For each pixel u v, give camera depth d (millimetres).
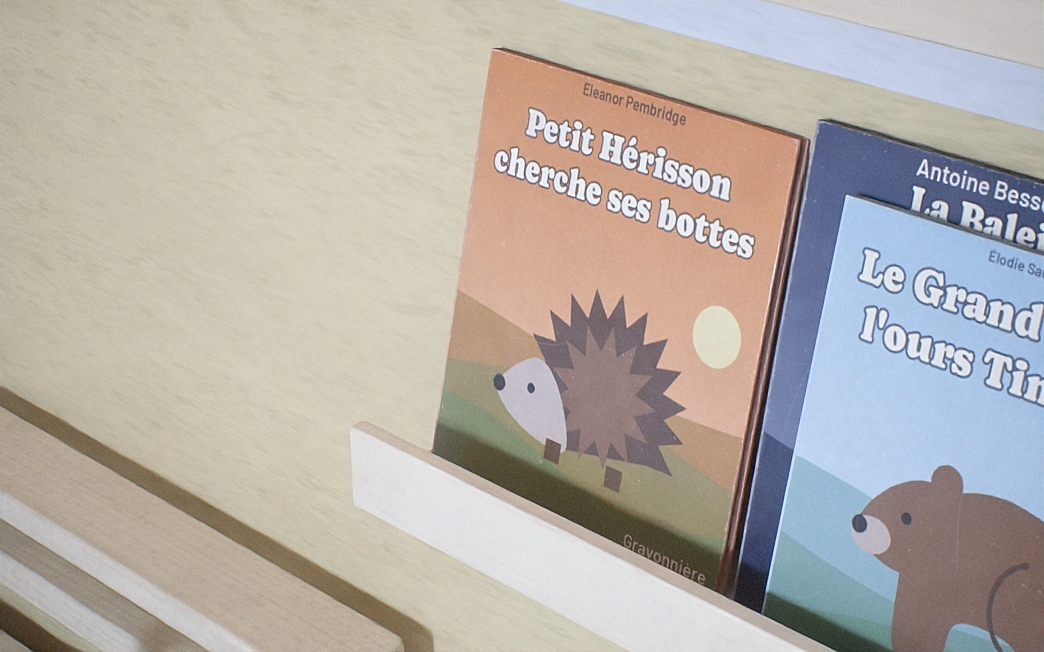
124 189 1519
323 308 1389
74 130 1544
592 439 1157
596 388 1152
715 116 1082
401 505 1201
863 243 1012
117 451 1635
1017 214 965
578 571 1106
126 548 1492
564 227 1160
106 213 1546
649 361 1125
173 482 1589
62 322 1638
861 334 1015
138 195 1509
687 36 1092
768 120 1070
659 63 1111
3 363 1726
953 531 987
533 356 1183
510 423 1199
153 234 1509
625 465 1142
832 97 1036
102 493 1562
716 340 1093
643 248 1122
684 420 1111
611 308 1141
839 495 1030
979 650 981
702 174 1091
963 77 979
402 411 1360
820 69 1037
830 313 1027
